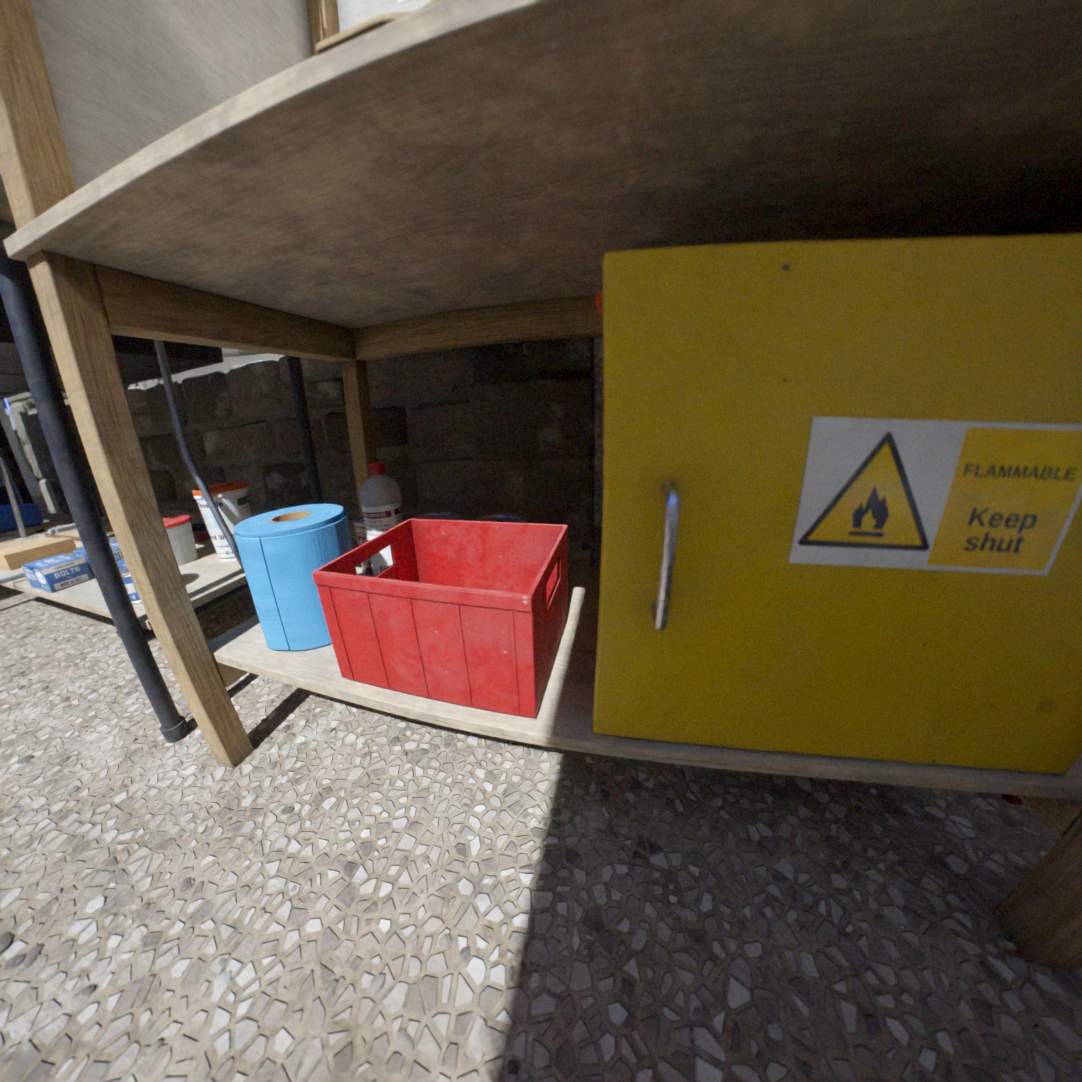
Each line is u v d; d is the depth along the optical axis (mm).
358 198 295
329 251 390
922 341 194
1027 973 255
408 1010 275
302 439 854
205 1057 238
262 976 291
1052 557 207
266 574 464
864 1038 238
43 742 536
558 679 451
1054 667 227
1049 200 259
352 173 260
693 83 187
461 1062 245
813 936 308
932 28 143
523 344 799
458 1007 278
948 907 310
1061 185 239
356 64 170
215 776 504
